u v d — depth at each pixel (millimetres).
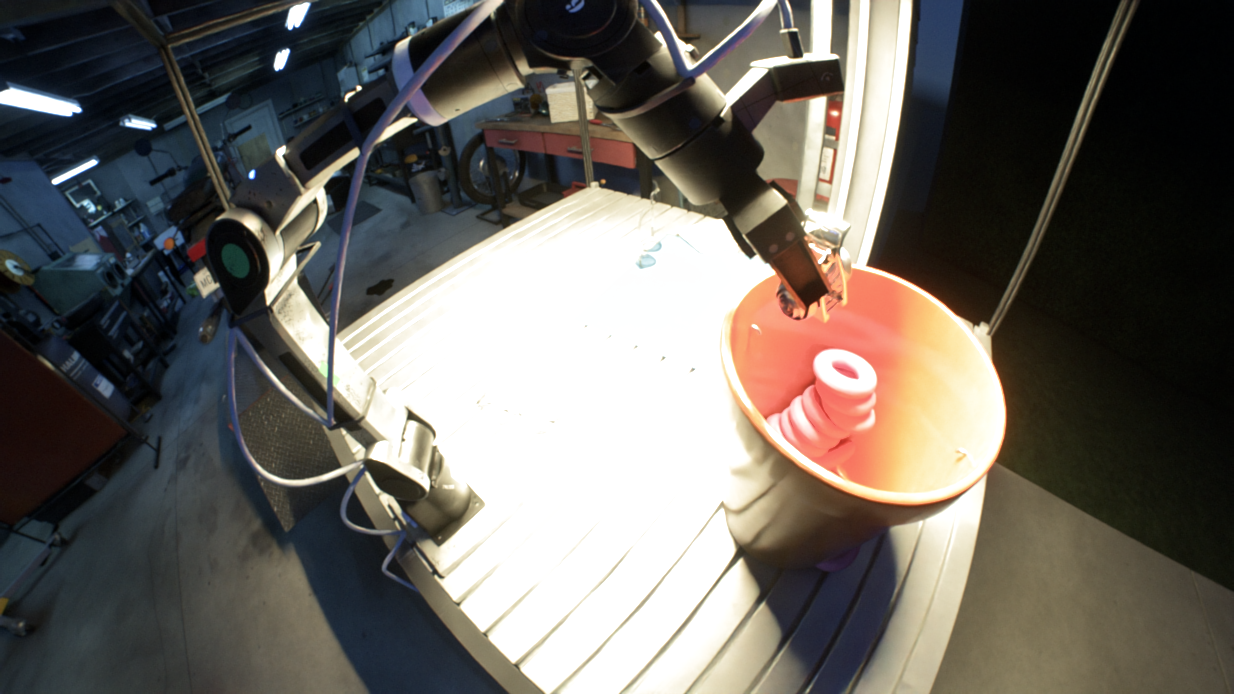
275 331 231
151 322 2308
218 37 1632
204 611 822
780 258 230
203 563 982
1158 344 1193
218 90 3081
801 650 316
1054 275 1740
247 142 3505
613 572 425
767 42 1477
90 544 859
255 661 743
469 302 836
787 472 223
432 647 946
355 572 1120
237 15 308
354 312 2384
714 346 677
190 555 992
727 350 284
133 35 911
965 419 262
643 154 1737
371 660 870
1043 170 1516
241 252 165
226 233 154
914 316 336
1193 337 982
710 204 2009
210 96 3083
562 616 375
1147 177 935
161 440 1505
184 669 623
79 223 1668
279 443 1124
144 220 3348
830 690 271
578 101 1054
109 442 1107
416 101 159
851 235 986
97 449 1039
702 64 152
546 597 393
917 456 330
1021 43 1156
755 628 346
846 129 820
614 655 339
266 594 963
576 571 418
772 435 228
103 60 923
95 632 580
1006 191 1797
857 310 380
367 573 1125
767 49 1502
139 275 2073
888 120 728
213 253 159
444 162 3148
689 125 180
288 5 366
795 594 369
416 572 411
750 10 1409
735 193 199
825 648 319
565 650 344
